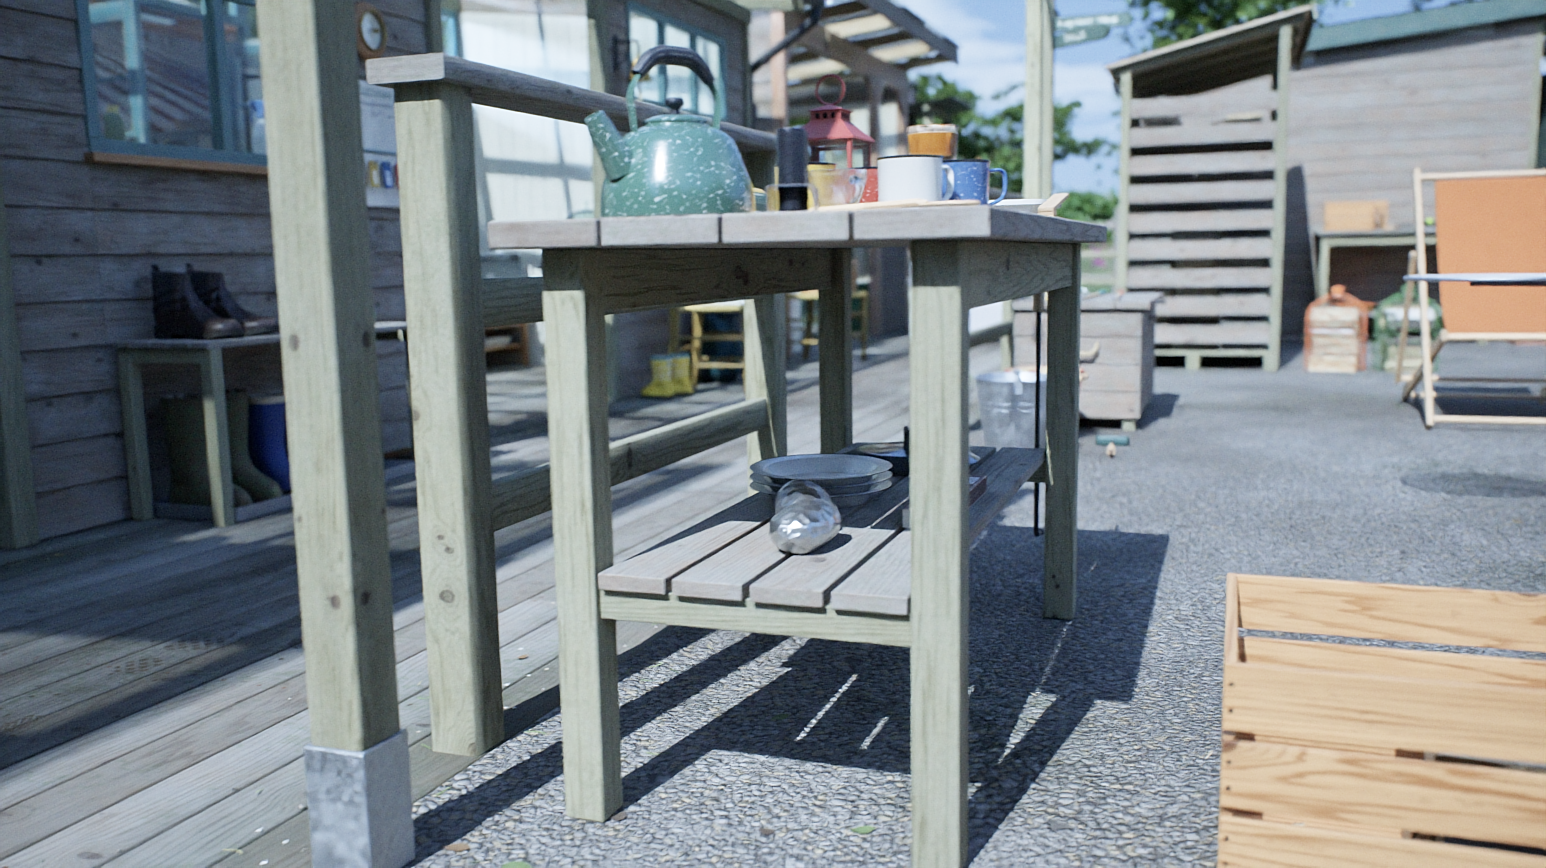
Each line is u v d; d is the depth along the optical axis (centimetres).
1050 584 236.4
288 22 127.7
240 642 232.6
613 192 145.4
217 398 332.0
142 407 344.7
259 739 184.6
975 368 755.6
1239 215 695.8
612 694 155.7
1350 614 147.2
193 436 346.3
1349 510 329.5
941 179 164.0
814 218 129.2
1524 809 111.5
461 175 168.6
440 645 175.9
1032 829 151.1
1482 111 878.7
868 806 158.3
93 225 335.4
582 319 146.0
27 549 314.2
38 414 321.7
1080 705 192.0
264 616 249.5
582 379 147.0
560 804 160.7
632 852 147.3
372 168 435.4
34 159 318.8
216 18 372.2
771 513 183.0
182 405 343.8
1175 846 146.1
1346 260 922.0
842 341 244.2
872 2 872.1
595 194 604.8
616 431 509.3
